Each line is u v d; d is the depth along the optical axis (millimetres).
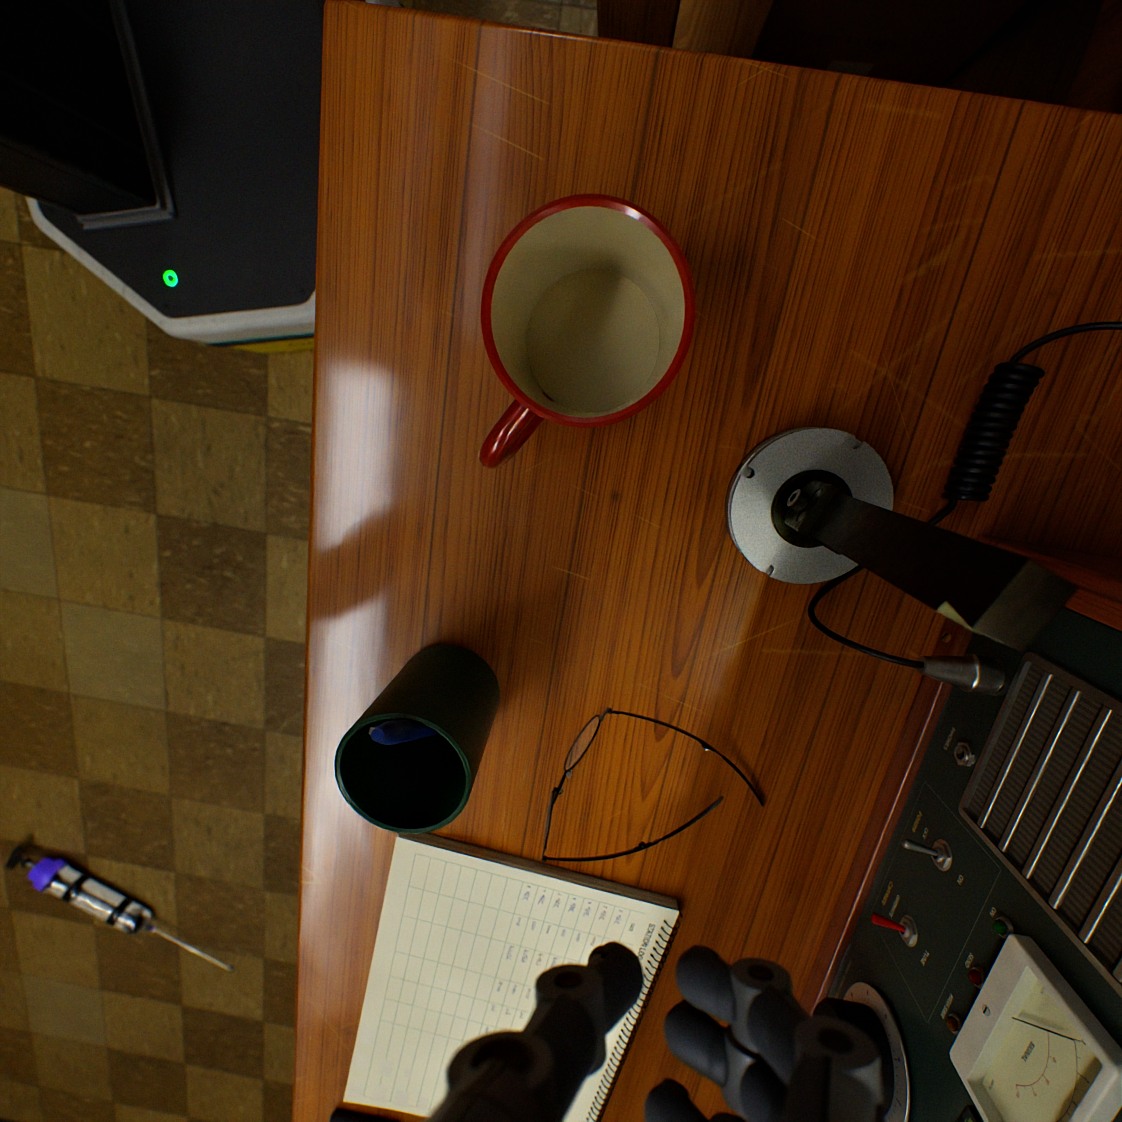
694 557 334
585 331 299
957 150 270
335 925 435
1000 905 266
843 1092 114
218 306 784
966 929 284
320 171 293
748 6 682
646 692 361
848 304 292
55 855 1429
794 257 288
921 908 318
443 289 304
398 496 337
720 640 348
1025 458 306
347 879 422
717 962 158
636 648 353
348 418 326
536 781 386
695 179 281
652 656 354
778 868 391
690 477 322
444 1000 435
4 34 553
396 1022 445
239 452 1104
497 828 399
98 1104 1694
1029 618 151
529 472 327
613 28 436
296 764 1298
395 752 337
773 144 275
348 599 358
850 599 335
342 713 382
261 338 878
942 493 307
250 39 694
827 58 653
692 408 311
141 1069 1635
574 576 343
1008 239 279
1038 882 248
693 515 328
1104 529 313
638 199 285
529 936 411
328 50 277
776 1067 132
